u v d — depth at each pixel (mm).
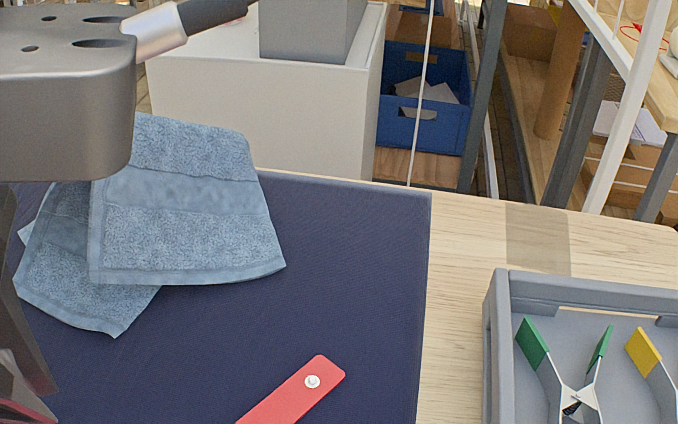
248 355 348
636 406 301
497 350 301
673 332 347
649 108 590
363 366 345
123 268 336
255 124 884
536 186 1383
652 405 300
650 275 415
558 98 1466
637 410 298
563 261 426
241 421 305
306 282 400
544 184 1392
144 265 349
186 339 354
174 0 2977
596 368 301
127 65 94
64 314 353
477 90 1201
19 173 95
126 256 338
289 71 809
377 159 1464
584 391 289
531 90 1823
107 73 90
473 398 328
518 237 447
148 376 329
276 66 807
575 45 1349
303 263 414
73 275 374
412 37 1775
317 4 749
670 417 278
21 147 92
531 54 2031
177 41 110
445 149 1476
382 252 426
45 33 99
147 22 105
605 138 1559
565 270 418
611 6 826
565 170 1040
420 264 418
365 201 473
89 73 88
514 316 361
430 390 333
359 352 353
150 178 348
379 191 484
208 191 387
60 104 89
